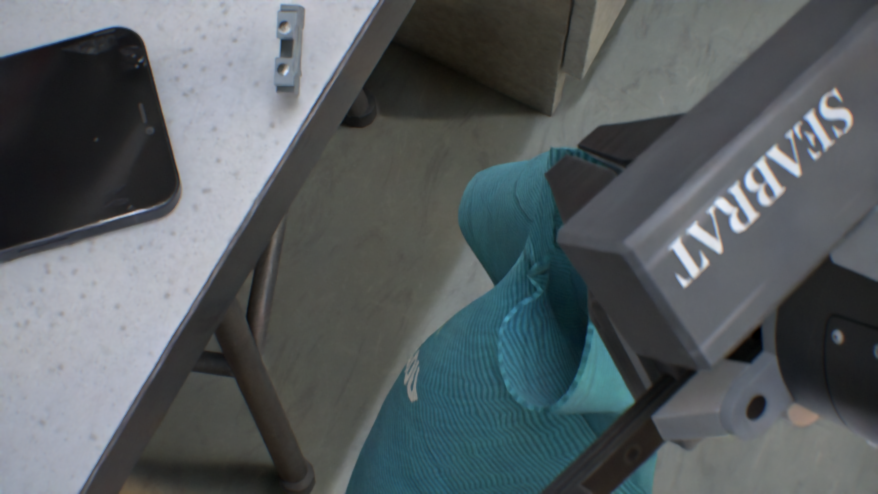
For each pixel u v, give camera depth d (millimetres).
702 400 386
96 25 623
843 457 1393
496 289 564
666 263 310
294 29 584
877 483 1385
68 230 585
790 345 376
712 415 383
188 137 608
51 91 604
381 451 726
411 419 675
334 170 1473
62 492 564
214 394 1405
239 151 606
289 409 1402
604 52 1514
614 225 315
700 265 313
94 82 606
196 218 597
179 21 623
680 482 1385
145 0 626
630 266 309
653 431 391
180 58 618
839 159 323
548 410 515
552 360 554
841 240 326
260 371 1198
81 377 578
